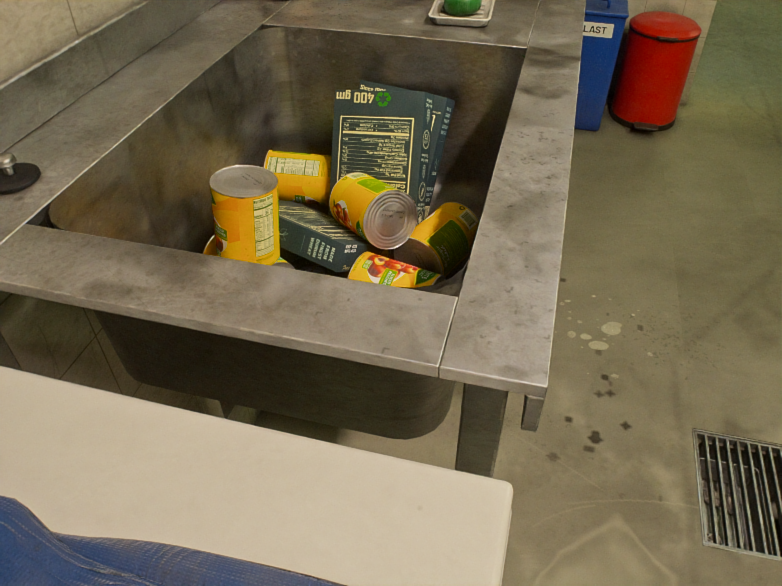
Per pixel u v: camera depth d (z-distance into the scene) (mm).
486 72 882
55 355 788
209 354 606
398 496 405
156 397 1042
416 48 886
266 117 972
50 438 437
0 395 466
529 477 1374
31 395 466
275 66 943
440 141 884
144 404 460
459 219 833
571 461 1403
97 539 351
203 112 803
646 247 1984
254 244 723
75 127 680
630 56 2444
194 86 775
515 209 558
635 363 1620
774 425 1470
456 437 1453
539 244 520
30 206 565
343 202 808
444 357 427
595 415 1498
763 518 1373
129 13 792
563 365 1616
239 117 895
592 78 2415
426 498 404
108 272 495
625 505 1321
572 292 1826
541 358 426
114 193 658
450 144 963
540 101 721
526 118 689
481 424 472
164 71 791
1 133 633
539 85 754
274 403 637
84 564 324
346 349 434
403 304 467
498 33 886
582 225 2072
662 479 1366
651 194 2211
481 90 899
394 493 406
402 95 846
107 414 453
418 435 625
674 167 2350
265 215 710
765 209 2144
